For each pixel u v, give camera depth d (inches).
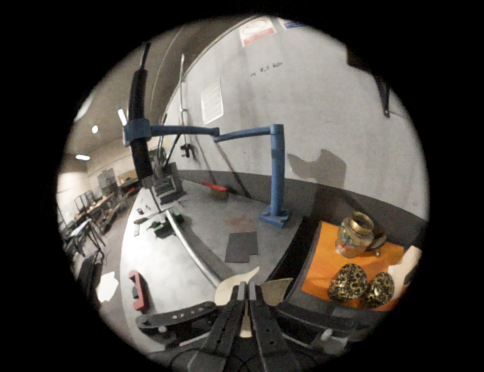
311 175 12.75
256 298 2.54
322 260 7.90
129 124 3.31
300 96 8.36
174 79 55.31
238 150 19.78
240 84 12.04
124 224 69.24
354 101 4.05
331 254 8.11
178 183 28.12
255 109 13.42
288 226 13.62
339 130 7.56
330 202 12.04
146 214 20.15
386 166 4.38
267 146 15.46
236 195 24.73
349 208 10.09
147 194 36.90
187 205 22.53
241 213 17.82
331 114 7.21
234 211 18.60
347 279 3.49
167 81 53.09
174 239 12.89
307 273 7.25
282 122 12.03
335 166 9.90
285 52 4.28
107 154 99.51
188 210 20.38
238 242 12.06
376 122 3.26
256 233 13.14
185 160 41.38
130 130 3.57
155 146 200.36
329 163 10.33
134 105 2.97
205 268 7.17
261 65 7.83
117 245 42.01
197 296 6.25
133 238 12.22
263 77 9.26
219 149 23.40
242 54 7.28
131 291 4.33
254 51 6.03
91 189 75.82
